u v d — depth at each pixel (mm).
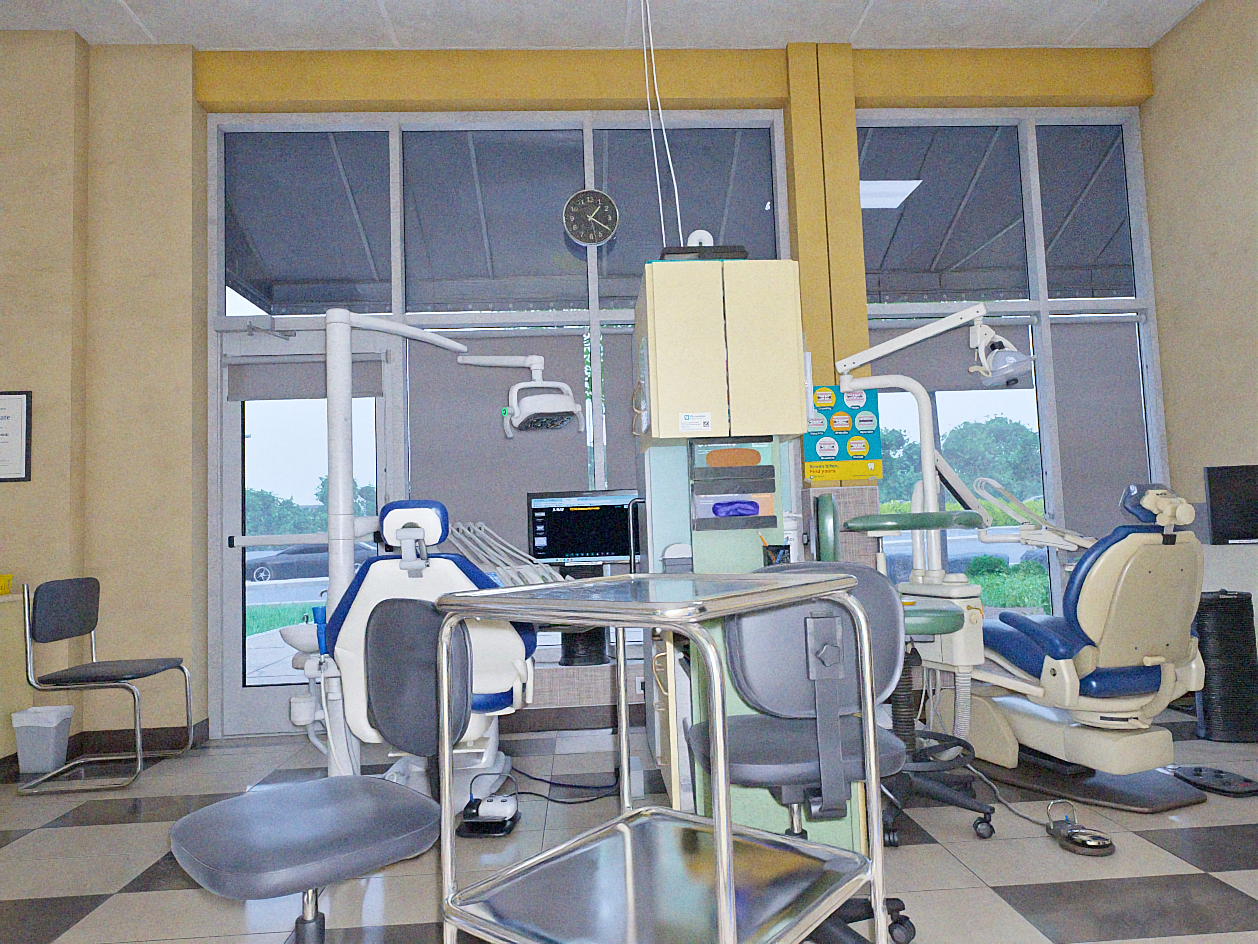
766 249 5617
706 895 1189
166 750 3961
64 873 2498
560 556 3530
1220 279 4131
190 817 1500
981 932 1938
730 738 1791
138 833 2823
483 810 2770
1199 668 2892
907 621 2524
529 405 2902
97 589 3820
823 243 4339
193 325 4143
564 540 3534
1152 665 2748
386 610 1724
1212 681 3476
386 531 2096
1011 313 4605
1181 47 4341
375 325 3135
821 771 1574
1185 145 4336
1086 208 5470
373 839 1377
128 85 4194
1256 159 3890
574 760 3523
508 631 2301
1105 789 2838
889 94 4473
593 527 3531
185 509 4057
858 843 2137
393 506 2108
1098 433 4595
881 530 3016
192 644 4021
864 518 3011
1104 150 5072
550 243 5453
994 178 5207
